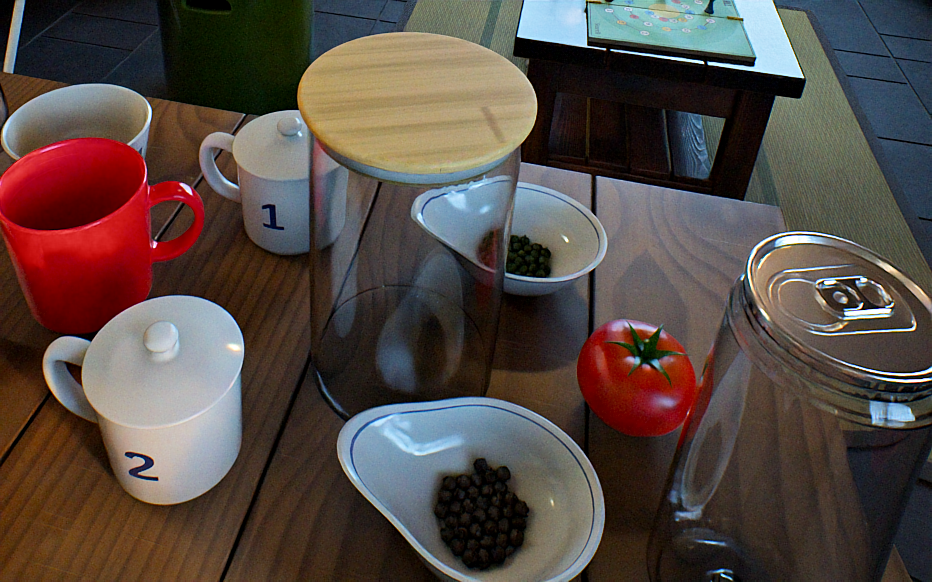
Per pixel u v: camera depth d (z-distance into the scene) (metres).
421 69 0.372
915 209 1.695
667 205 0.558
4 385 0.412
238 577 0.335
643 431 0.378
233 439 0.367
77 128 0.576
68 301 0.428
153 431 0.328
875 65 2.245
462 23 2.383
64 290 0.424
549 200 0.516
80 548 0.343
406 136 0.325
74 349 0.363
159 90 2.017
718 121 1.967
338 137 0.323
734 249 0.520
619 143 1.631
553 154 1.593
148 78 2.066
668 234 0.532
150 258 0.464
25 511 0.356
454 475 0.370
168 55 1.832
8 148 0.504
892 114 2.023
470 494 0.360
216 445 0.353
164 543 0.345
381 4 2.488
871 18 2.512
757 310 0.252
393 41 0.395
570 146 1.617
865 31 2.430
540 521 0.350
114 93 0.572
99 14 2.369
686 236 0.530
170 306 0.379
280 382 0.421
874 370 0.234
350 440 0.358
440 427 0.376
